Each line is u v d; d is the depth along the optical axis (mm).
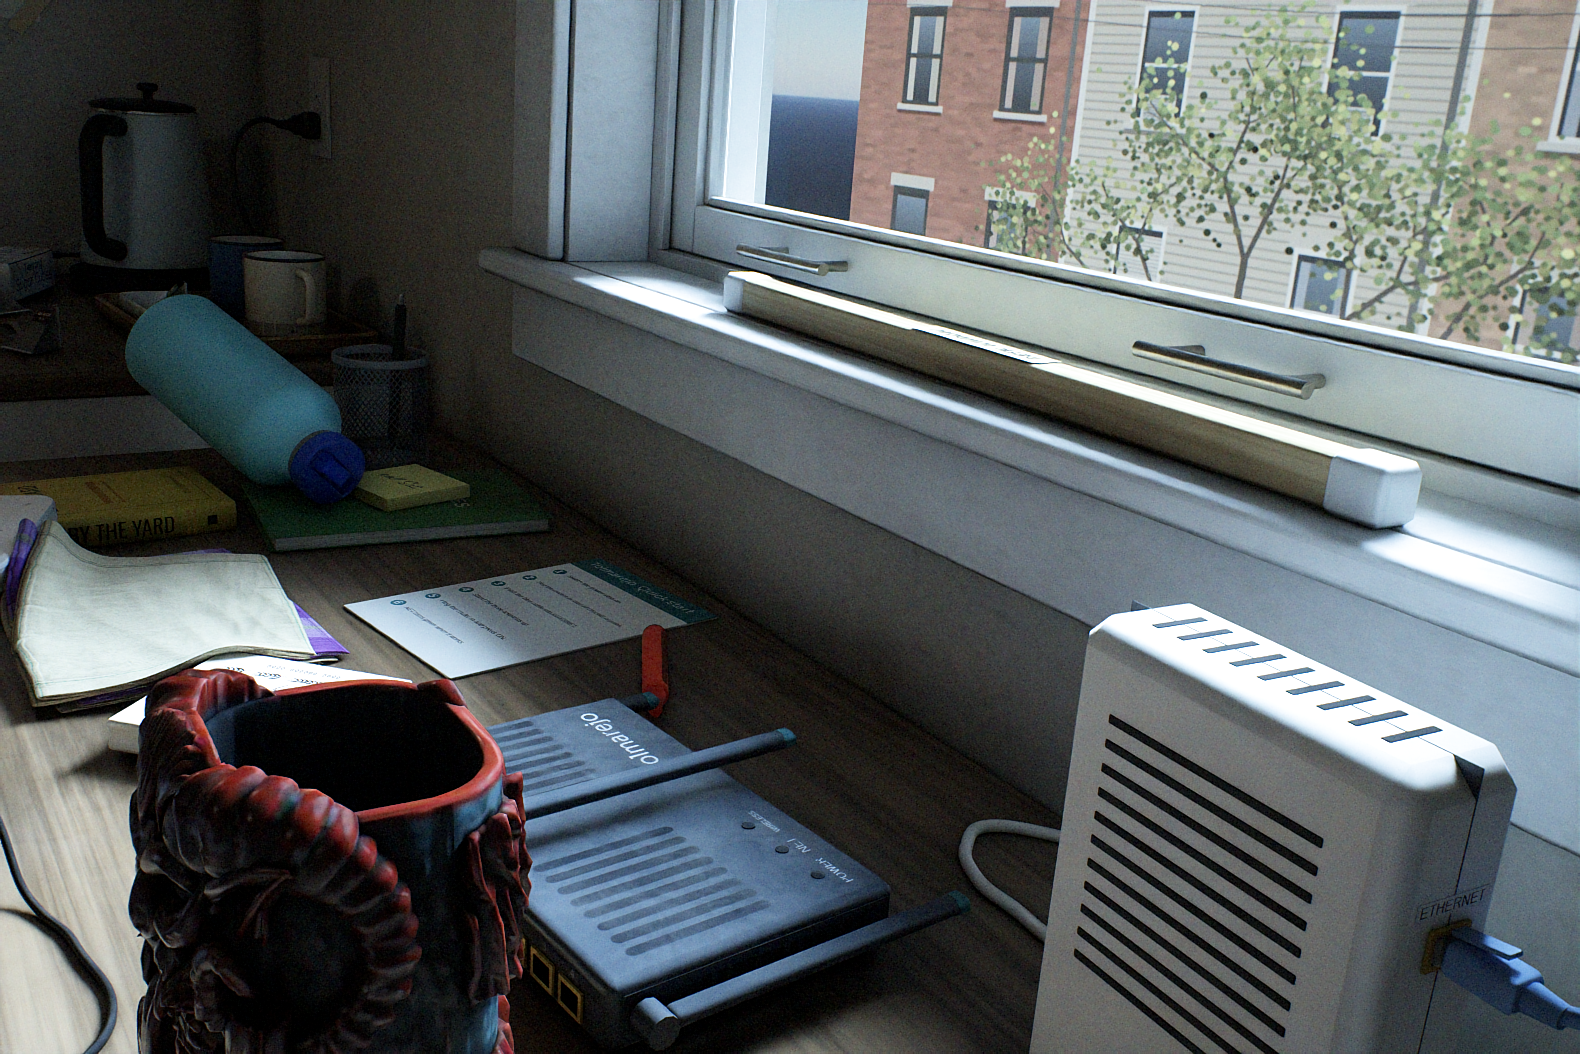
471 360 1405
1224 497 618
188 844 325
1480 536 586
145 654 816
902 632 873
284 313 1485
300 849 319
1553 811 531
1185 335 779
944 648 841
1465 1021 586
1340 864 385
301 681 778
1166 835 441
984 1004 580
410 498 1117
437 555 1056
